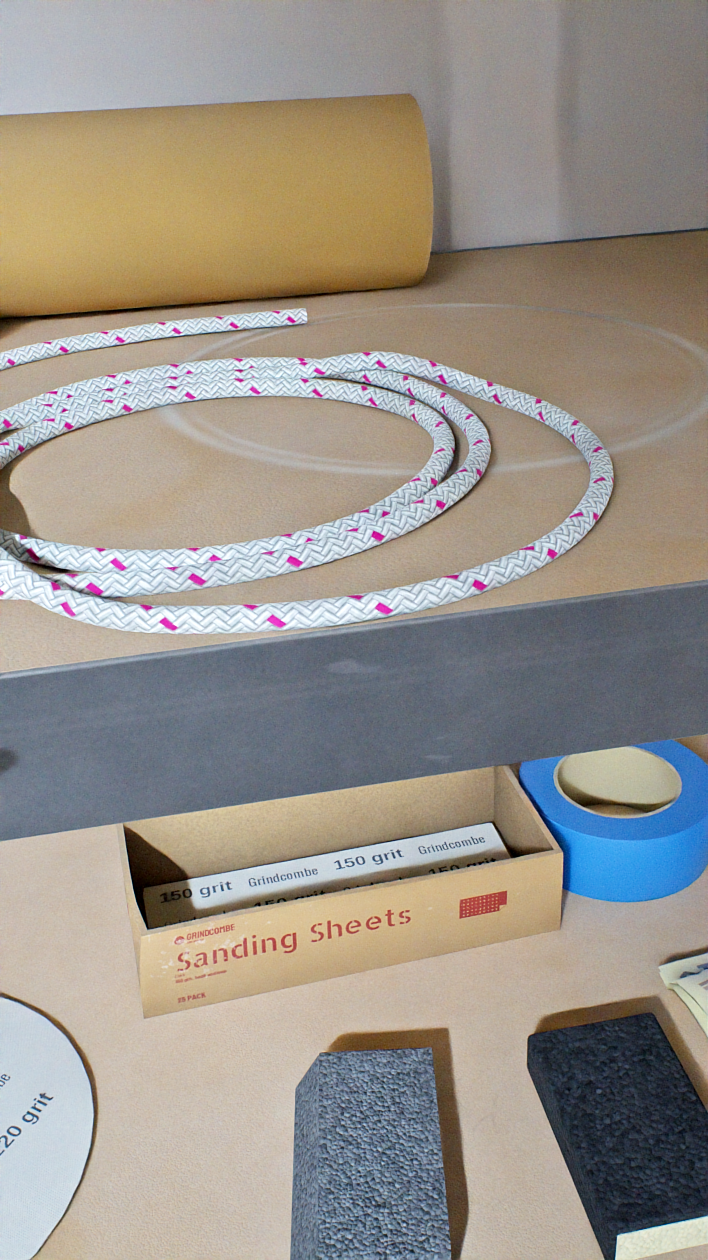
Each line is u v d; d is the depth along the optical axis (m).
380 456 0.433
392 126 0.594
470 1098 0.624
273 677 0.321
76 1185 0.585
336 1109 0.592
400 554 0.360
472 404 0.479
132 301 0.614
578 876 0.749
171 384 0.500
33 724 0.313
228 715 0.323
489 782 0.801
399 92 0.692
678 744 0.810
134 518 0.394
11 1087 0.639
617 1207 0.539
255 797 0.337
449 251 0.731
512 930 0.720
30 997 0.701
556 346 0.545
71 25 0.645
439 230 0.733
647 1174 0.553
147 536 0.380
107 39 0.652
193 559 0.350
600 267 0.678
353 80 0.684
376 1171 0.560
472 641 0.327
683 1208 0.537
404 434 0.452
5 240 0.569
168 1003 0.682
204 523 0.387
